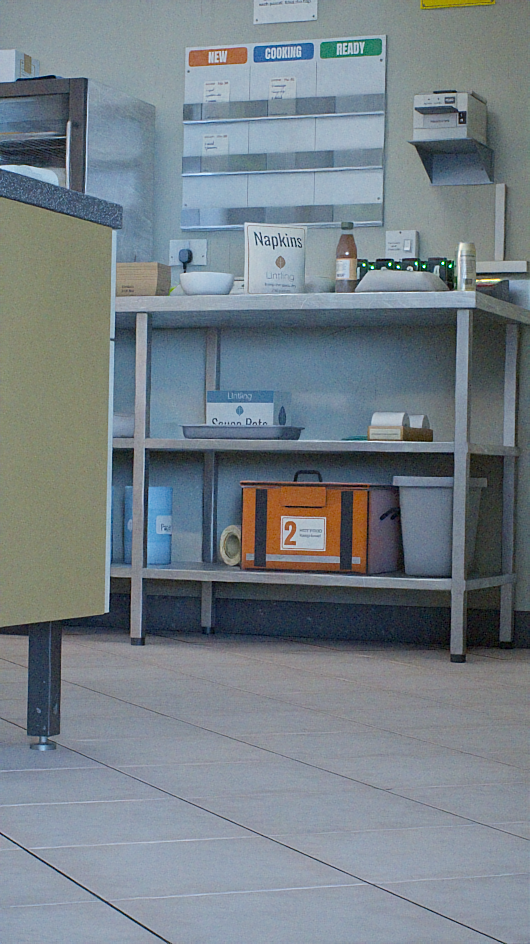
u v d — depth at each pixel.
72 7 5.893
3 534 2.931
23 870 2.230
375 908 2.068
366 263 5.326
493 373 5.421
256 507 5.193
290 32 5.643
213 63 5.714
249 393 5.461
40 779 2.899
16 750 3.197
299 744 3.341
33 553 3.017
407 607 5.491
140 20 5.813
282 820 2.592
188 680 4.356
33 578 3.019
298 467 5.623
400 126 5.523
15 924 1.961
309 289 5.261
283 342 5.642
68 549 3.123
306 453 5.614
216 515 5.671
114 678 4.367
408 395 5.508
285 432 5.201
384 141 5.532
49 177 3.220
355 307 4.984
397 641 5.500
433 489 5.014
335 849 2.396
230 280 5.208
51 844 2.391
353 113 5.549
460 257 5.010
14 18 5.963
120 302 5.218
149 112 5.697
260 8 5.671
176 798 2.760
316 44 5.601
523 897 2.138
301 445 5.065
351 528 5.108
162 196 5.782
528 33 5.394
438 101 5.260
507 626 5.338
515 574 5.350
